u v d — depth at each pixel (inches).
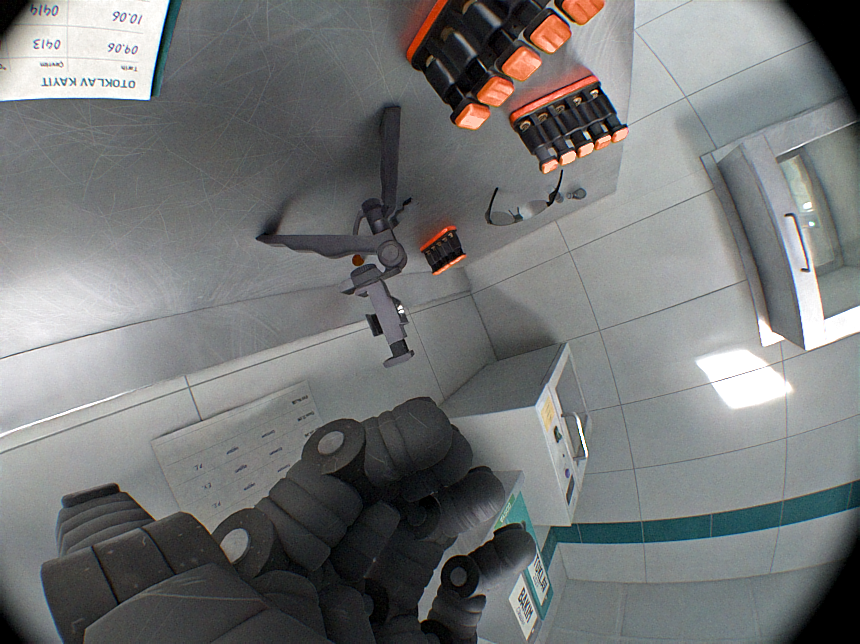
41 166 3.15
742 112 16.41
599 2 2.60
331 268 20.90
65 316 8.30
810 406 16.80
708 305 25.14
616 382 34.57
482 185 16.20
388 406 26.58
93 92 2.63
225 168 7.06
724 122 18.30
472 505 2.53
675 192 24.79
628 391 33.65
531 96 8.70
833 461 13.82
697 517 27.93
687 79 19.18
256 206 9.69
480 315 45.89
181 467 13.16
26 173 2.96
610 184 25.33
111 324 11.56
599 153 16.09
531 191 20.24
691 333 27.10
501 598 12.93
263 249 13.29
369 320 13.40
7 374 7.00
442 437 2.04
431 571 2.35
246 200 9.05
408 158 10.80
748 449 22.92
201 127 5.26
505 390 27.20
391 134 8.17
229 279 14.62
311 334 22.40
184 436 13.86
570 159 9.39
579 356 37.36
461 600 2.21
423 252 25.33
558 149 9.32
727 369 24.49
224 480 14.72
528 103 9.12
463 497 2.62
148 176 5.62
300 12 3.66
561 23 3.11
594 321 35.09
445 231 22.08
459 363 37.39
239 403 17.20
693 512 28.39
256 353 19.17
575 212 33.31
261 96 5.32
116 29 2.00
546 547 41.14
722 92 17.09
